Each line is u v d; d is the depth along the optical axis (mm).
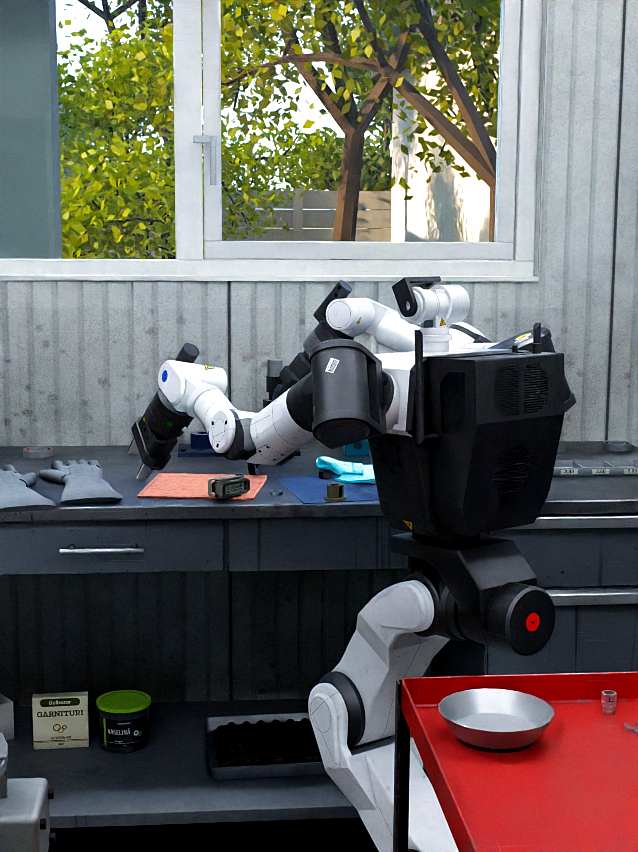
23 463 3098
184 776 2982
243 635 3476
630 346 3445
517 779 1544
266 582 3458
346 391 2045
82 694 3128
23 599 3406
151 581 3429
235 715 3348
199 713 3359
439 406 2096
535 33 3337
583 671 2831
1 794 1346
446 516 2121
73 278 3280
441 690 1771
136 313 3314
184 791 2905
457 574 2148
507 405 2224
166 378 2477
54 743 3129
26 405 3326
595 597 2770
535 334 2220
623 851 1371
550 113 3328
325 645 3501
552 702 1787
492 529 2134
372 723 2422
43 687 3449
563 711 1758
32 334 3299
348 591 3482
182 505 2664
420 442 2082
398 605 2241
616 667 2836
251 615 3469
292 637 3489
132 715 3089
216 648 3475
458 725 1614
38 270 3319
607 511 2746
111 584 3421
